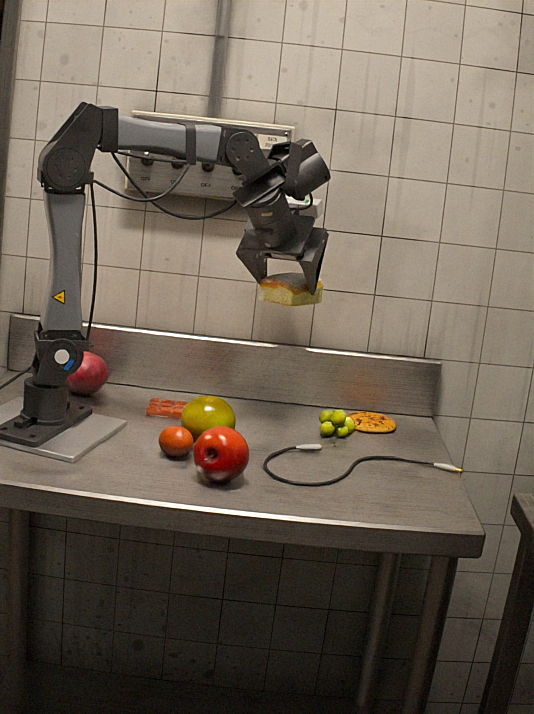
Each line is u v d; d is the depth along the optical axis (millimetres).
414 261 1677
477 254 1670
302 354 1691
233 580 1777
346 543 1230
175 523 1237
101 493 1242
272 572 1771
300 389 1700
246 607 1784
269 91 1649
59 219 1370
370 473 1406
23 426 1394
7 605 1750
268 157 1497
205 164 1639
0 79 1655
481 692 1791
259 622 1787
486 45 1619
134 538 1774
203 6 1634
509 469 1722
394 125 1646
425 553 1227
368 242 1676
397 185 1660
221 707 1701
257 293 1698
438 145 1647
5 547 1791
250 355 1695
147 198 1404
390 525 1227
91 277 1708
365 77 1638
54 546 1785
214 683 1812
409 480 1389
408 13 1619
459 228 1665
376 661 1722
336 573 1765
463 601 1763
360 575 1764
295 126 1655
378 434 1584
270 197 1446
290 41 1635
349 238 1677
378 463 1450
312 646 1790
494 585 1756
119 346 1704
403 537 1225
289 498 1290
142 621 1799
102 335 1703
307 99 1648
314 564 1765
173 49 1646
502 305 1680
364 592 1769
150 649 1807
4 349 1734
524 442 1713
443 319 1689
